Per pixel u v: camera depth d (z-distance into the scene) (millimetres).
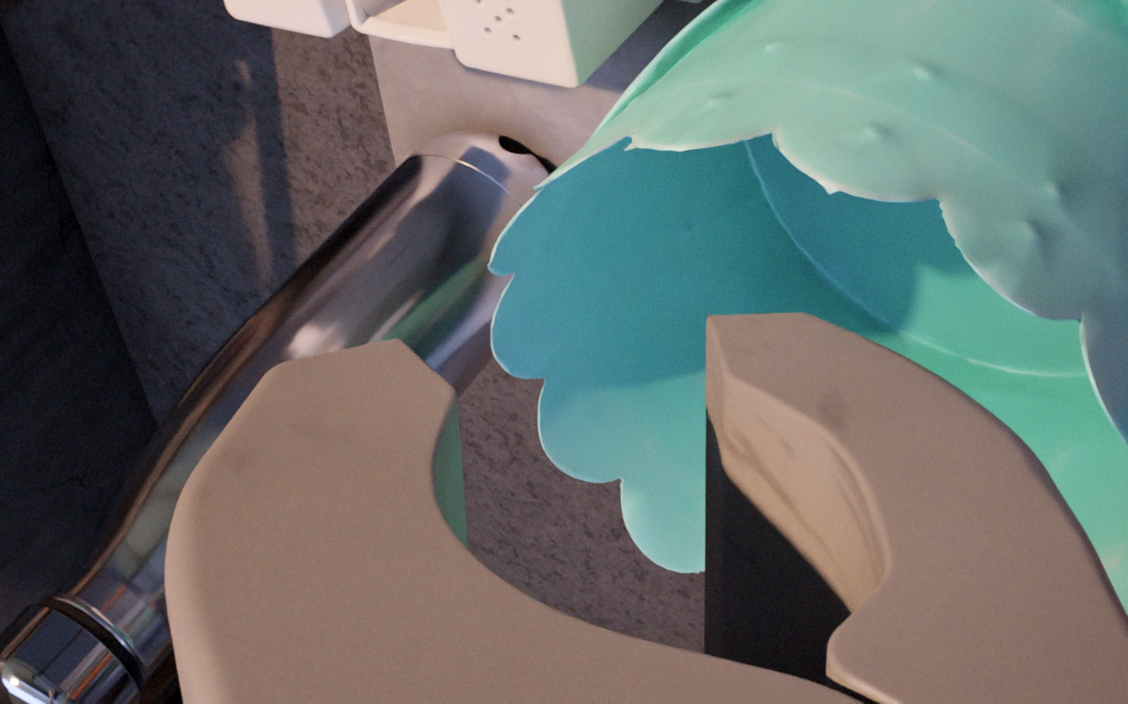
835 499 163
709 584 217
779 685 129
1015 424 556
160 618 528
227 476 164
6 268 2018
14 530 2178
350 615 139
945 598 138
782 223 587
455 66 631
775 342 192
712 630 214
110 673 512
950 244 550
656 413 547
